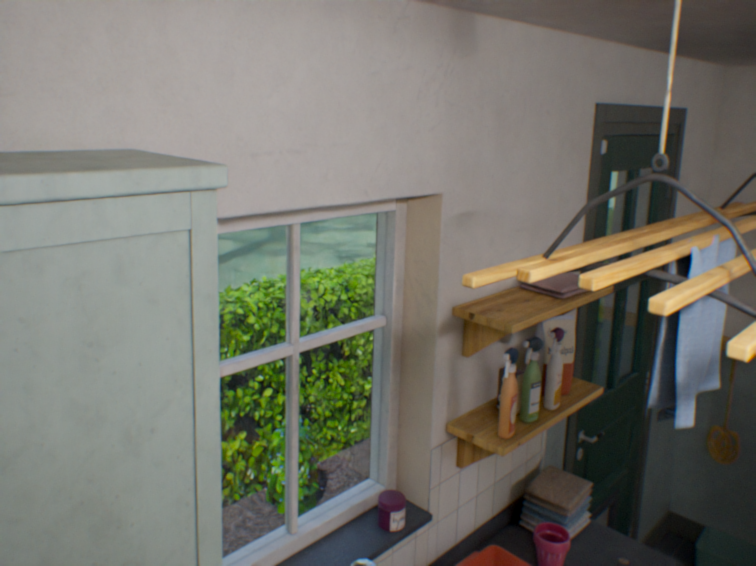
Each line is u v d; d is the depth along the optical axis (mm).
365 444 5727
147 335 1157
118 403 1136
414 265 2405
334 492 5010
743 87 4137
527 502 2896
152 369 1174
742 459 4396
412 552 2457
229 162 1629
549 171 2783
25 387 1019
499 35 2374
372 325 2393
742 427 4373
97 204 1050
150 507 1214
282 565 2176
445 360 2435
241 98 1626
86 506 1122
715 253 1229
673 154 3787
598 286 887
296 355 2142
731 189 4252
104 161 1160
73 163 1109
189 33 1500
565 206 2933
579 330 3193
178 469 1246
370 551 2262
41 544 1075
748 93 4122
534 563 2699
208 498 1298
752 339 783
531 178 2685
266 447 5018
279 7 1667
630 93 3246
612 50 3036
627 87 3211
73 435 1086
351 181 1944
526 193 2674
